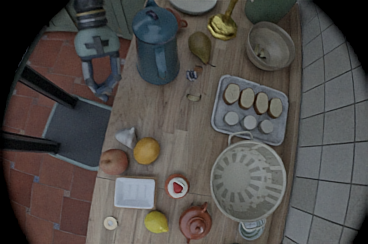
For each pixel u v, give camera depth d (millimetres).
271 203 484
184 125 558
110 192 510
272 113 579
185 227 487
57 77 1359
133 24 357
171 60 460
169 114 554
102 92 366
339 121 403
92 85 352
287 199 535
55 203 1283
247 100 570
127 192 494
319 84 493
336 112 417
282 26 648
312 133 497
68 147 1095
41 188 1274
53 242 1250
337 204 364
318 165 452
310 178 478
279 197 474
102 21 274
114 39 309
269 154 496
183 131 556
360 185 317
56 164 1310
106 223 496
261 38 597
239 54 606
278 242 520
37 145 879
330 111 439
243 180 559
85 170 1341
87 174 1341
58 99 939
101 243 493
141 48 402
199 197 546
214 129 571
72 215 1296
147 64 456
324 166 430
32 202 1250
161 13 353
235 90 566
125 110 535
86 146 1113
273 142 587
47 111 1328
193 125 562
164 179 536
